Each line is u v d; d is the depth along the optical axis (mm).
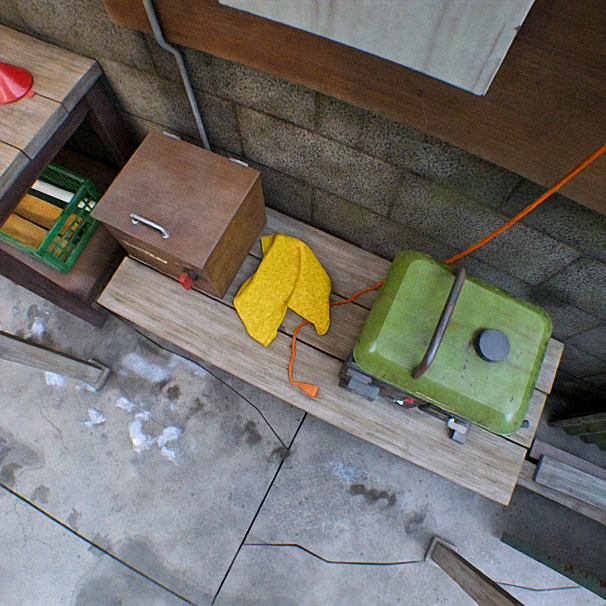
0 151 893
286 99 824
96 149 1509
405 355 840
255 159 1089
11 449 1473
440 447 1096
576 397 1520
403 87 623
